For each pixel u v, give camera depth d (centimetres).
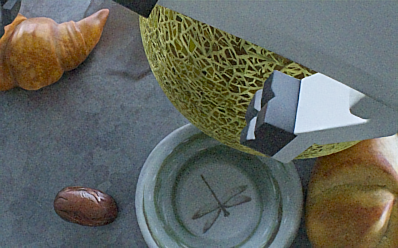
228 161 23.1
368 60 5.4
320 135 8.6
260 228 21.1
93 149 27.3
